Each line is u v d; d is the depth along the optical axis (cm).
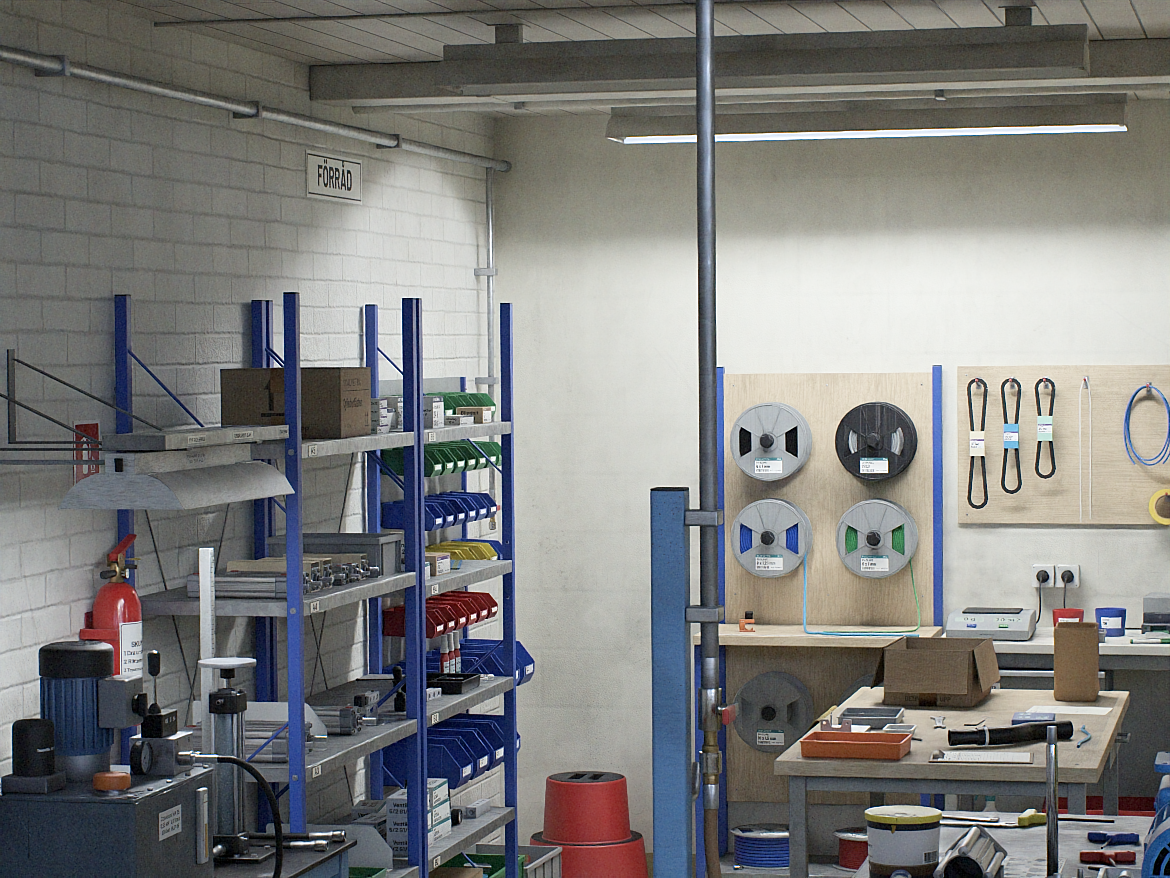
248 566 693.0
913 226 967.1
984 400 957.4
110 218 670.7
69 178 647.9
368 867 737.6
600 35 737.6
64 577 645.0
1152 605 929.1
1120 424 952.3
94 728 540.3
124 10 674.3
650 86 718.3
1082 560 957.9
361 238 854.6
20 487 622.4
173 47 709.1
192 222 721.4
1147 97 939.7
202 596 611.4
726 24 714.9
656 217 987.0
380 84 803.7
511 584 846.4
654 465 989.9
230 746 600.1
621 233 989.9
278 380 701.0
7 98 616.3
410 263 902.9
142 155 689.6
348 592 696.8
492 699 996.7
